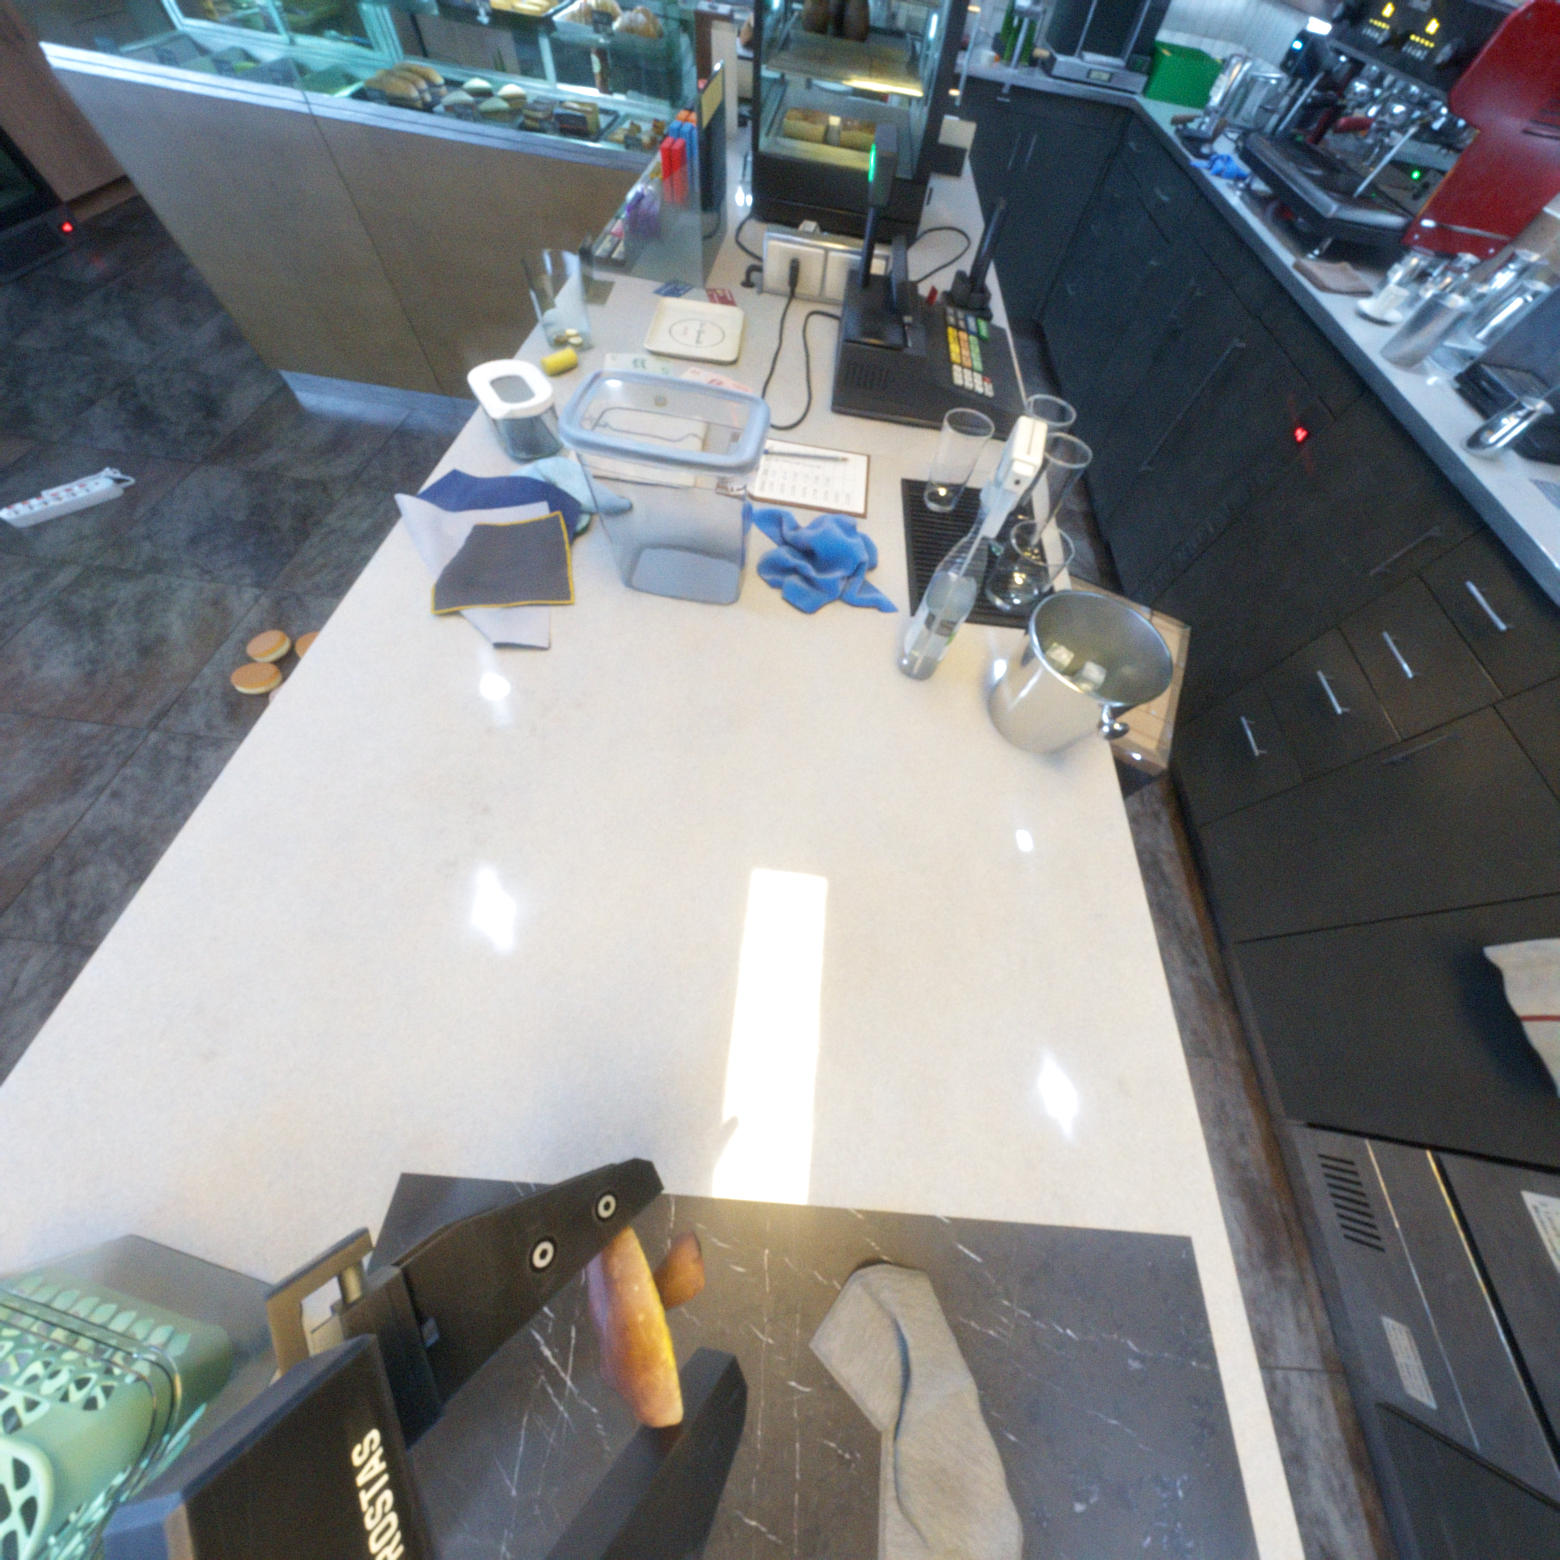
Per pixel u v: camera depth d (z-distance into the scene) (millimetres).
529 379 713
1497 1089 917
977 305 1102
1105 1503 330
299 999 413
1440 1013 1004
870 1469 327
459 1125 386
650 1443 156
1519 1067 894
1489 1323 894
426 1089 394
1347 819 1205
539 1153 384
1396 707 1138
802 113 1214
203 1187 356
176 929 427
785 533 710
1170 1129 434
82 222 2813
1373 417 1259
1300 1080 1235
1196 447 1822
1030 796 574
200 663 1637
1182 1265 392
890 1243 380
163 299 2552
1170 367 2010
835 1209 386
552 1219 161
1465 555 1053
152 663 1619
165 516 1904
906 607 693
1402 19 1403
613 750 547
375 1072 396
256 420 2205
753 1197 385
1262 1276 1186
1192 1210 409
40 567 1743
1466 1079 957
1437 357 1325
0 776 1413
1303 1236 1230
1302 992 1255
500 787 514
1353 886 1176
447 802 501
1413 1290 995
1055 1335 365
